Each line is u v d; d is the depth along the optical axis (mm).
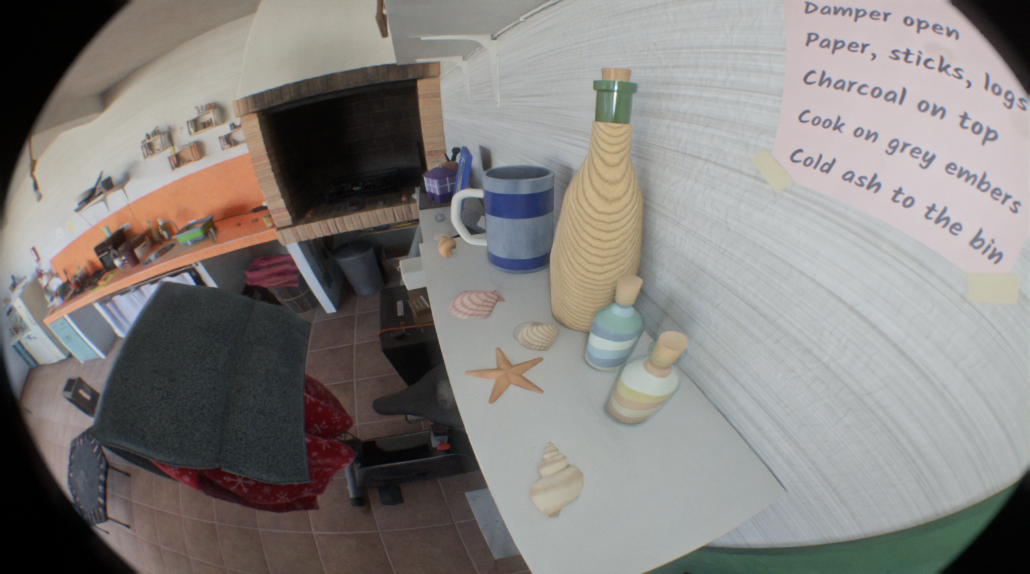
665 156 222
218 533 522
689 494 168
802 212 135
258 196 1891
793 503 142
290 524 777
